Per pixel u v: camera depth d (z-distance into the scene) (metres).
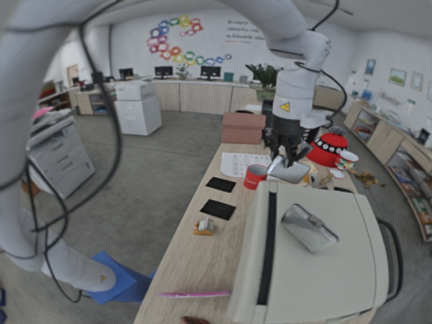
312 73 0.243
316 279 0.232
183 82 3.315
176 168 2.188
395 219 1.568
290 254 0.278
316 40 0.187
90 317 0.551
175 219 1.544
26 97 0.054
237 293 0.246
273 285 0.227
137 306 0.813
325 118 0.291
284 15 0.123
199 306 0.310
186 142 2.772
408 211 1.664
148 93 2.501
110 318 0.634
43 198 1.511
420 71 1.412
